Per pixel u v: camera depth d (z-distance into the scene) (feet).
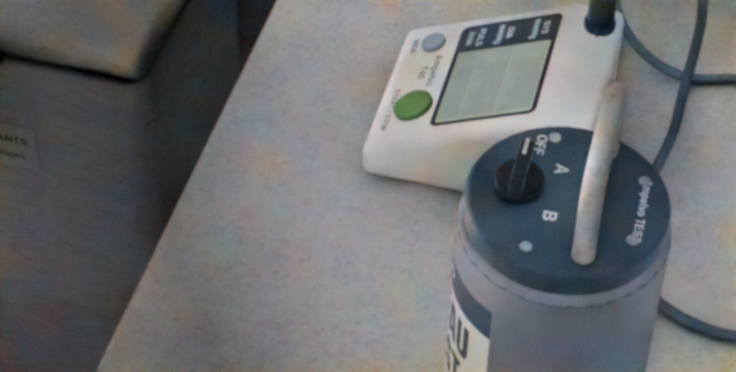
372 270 3.216
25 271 5.303
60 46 4.666
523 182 2.377
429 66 3.473
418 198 3.368
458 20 3.778
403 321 3.135
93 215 5.084
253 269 3.179
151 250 5.199
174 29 4.918
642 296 2.421
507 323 2.404
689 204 3.454
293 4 3.746
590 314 2.376
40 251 5.229
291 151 3.416
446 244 3.288
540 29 3.456
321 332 3.091
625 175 2.480
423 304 3.171
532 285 2.346
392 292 3.183
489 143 3.268
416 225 3.314
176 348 3.021
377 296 3.171
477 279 2.399
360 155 3.433
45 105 4.811
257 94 3.523
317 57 3.630
